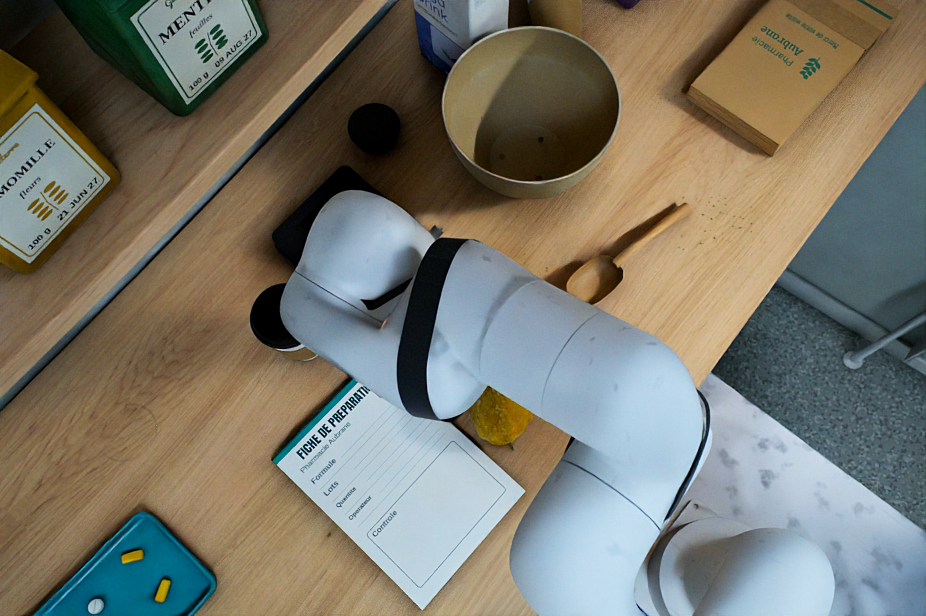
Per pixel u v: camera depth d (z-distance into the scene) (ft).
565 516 1.771
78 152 1.766
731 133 3.200
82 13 1.769
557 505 1.793
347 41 2.117
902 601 2.990
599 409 1.589
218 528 2.779
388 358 1.794
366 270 1.925
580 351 1.626
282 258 3.075
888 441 5.695
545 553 1.754
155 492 2.820
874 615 2.977
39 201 1.752
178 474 2.836
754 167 3.154
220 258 3.080
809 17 3.242
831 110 3.220
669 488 1.801
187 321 3.005
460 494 2.760
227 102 1.998
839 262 5.404
